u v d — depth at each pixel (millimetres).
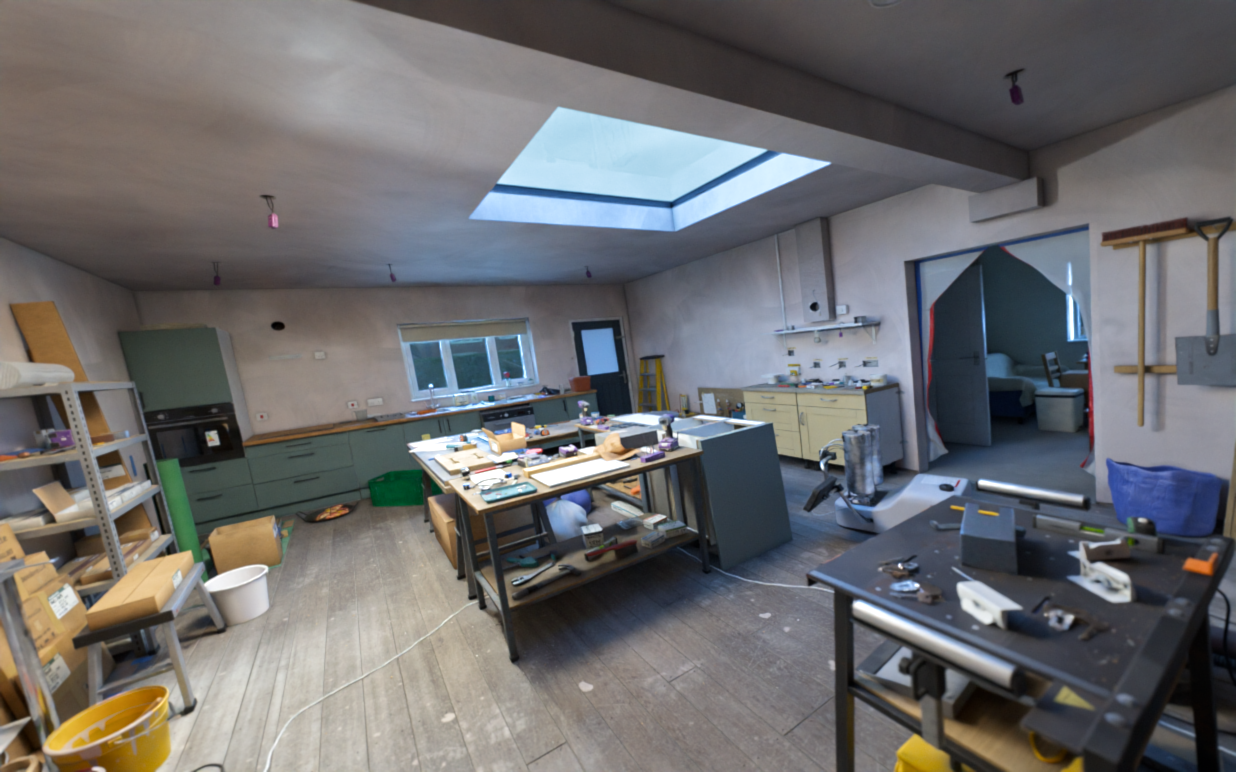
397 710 1678
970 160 2370
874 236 3615
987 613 884
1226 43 1766
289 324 4654
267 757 1525
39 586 1905
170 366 3771
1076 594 943
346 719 1659
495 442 2871
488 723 1575
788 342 4479
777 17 1369
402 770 1424
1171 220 2294
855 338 3897
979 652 752
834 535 2734
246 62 1334
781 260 4377
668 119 1554
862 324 3565
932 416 4563
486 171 2267
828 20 1405
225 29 972
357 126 1738
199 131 1666
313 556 3215
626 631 2009
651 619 2079
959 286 4187
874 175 2925
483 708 1646
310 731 1619
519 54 1146
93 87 1376
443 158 2078
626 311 6764
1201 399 2381
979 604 899
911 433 3648
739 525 2519
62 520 2076
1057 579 1001
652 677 1716
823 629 1892
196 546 2900
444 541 2949
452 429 4949
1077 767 837
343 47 1060
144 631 2152
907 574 1072
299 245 3194
